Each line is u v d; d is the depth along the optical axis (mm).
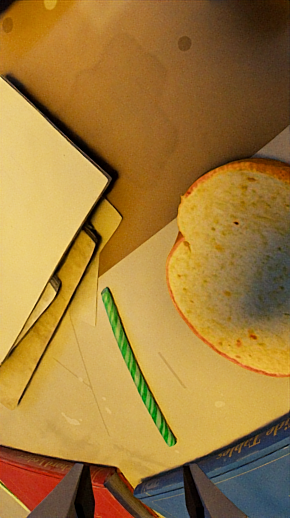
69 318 276
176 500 217
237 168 205
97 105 266
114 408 262
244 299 203
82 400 274
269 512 190
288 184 195
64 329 279
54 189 255
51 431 290
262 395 219
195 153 238
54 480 261
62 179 253
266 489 193
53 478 261
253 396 221
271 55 221
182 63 242
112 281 261
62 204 251
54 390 285
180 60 242
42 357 289
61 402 283
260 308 199
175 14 244
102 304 264
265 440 200
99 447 269
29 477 275
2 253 272
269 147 222
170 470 243
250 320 201
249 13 226
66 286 262
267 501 192
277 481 191
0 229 272
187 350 239
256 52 224
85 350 271
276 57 220
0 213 272
